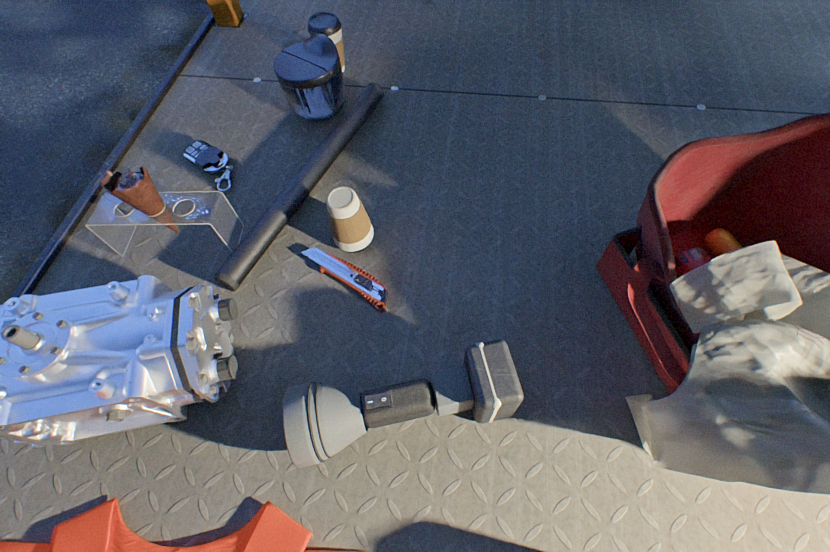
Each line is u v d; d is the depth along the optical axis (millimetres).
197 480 518
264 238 661
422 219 707
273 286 652
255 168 780
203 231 711
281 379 578
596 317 608
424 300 631
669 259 483
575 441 526
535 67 900
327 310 629
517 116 826
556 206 711
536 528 481
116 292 495
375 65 923
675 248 648
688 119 805
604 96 846
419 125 823
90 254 695
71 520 493
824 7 972
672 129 793
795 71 863
